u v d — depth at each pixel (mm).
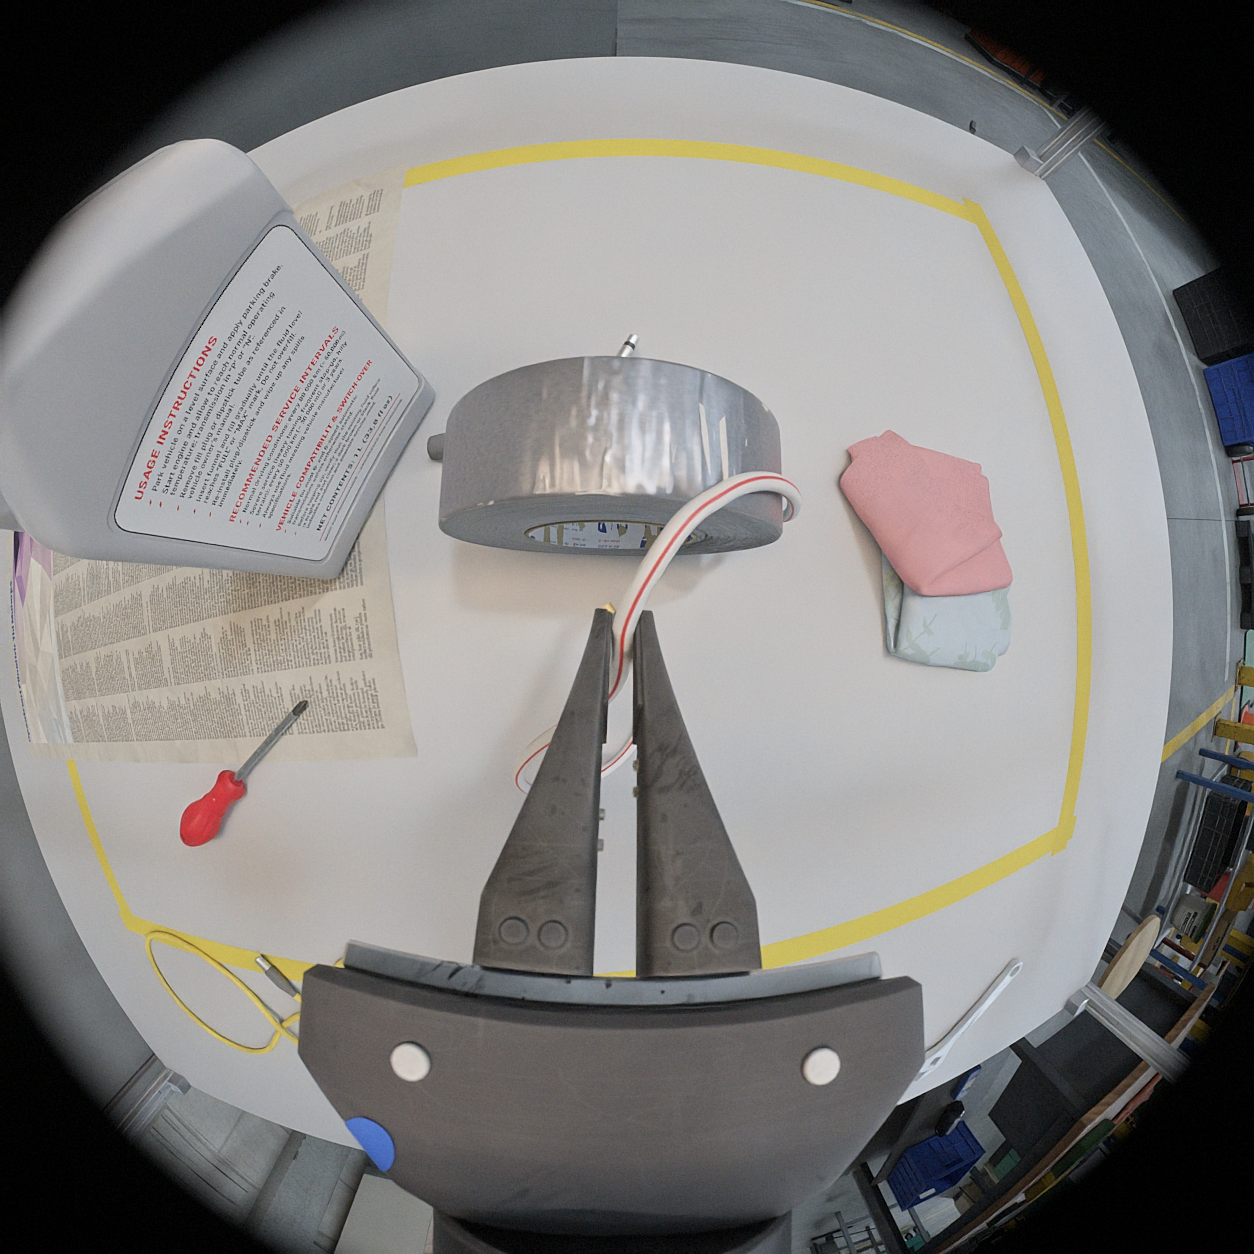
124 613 235
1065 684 281
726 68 217
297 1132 512
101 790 244
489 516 140
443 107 211
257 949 263
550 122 221
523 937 57
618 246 237
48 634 226
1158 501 277
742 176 234
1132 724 293
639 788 90
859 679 268
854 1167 1381
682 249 239
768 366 249
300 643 247
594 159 228
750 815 271
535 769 262
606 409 112
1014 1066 1386
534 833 71
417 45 225
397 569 248
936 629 247
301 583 245
